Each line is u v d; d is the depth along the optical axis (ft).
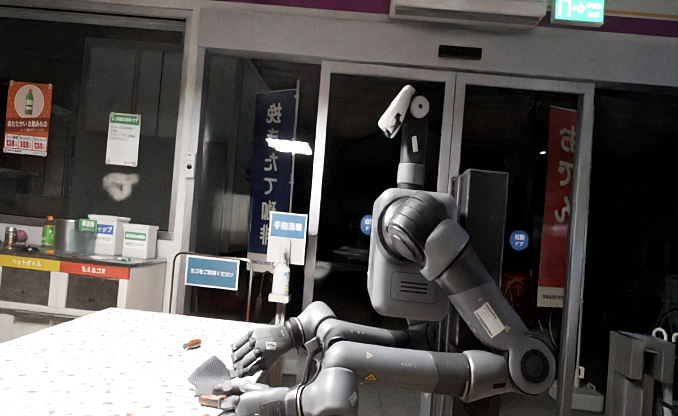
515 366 2.535
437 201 2.667
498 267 3.192
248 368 3.150
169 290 9.247
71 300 7.704
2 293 7.764
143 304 8.301
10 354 4.022
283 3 9.224
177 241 9.255
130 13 9.441
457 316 3.212
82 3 9.473
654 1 8.880
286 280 8.063
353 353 2.544
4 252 7.740
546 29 8.971
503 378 2.544
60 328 4.986
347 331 3.378
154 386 3.630
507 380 2.549
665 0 8.871
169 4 9.343
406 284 3.038
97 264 7.661
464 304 2.641
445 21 8.981
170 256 9.257
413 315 3.063
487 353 2.616
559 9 8.800
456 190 3.503
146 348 4.588
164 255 9.264
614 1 8.917
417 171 3.420
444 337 3.489
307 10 9.204
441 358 2.587
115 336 4.895
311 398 2.433
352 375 2.486
